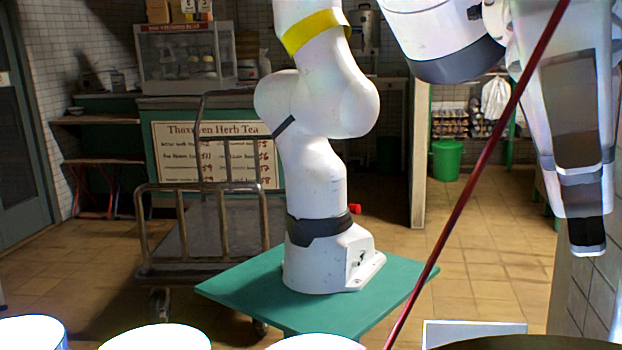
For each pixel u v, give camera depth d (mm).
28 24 3390
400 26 422
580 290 668
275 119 885
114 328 2374
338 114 783
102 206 4071
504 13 317
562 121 221
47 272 2969
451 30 409
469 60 433
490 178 4405
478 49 426
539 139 277
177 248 2494
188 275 2214
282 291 941
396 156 4650
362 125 800
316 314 861
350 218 940
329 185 881
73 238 3455
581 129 218
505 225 3386
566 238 727
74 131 3850
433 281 2690
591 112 216
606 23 204
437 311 2410
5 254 3241
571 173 217
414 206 3343
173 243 2555
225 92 3035
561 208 336
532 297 2499
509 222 3433
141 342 482
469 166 4794
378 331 2271
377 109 812
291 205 912
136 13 4757
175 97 3412
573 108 219
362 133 817
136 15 4758
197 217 2899
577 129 219
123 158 3726
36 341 490
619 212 553
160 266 2310
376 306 879
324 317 852
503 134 4478
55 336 497
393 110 4839
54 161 3672
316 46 793
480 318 2339
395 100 4806
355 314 857
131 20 4672
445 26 405
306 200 887
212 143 3460
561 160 217
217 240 2571
